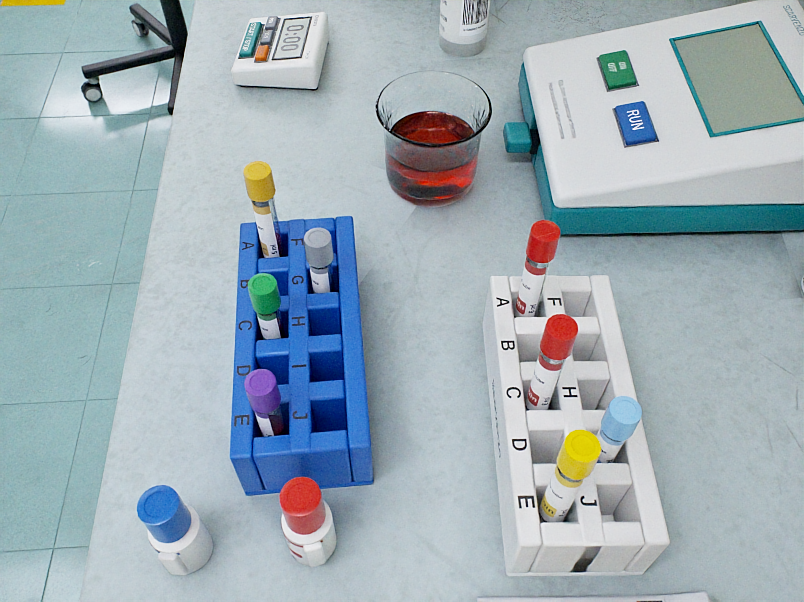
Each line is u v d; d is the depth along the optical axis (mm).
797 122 476
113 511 400
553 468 364
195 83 626
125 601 372
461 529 395
